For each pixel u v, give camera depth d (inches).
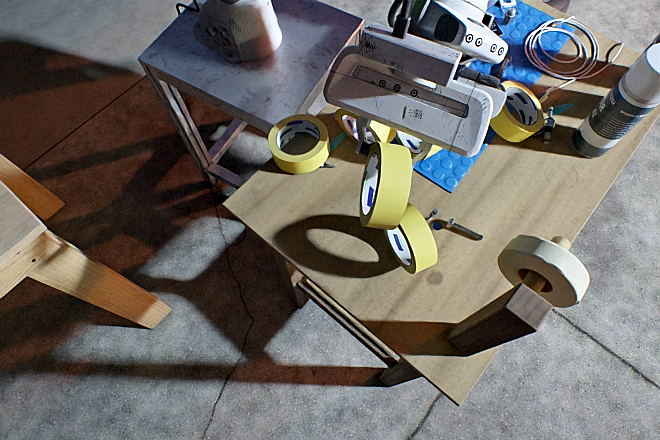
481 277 27.54
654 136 68.21
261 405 52.89
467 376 25.20
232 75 40.68
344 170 30.60
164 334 56.22
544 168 30.66
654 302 57.87
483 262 27.93
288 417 52.36
